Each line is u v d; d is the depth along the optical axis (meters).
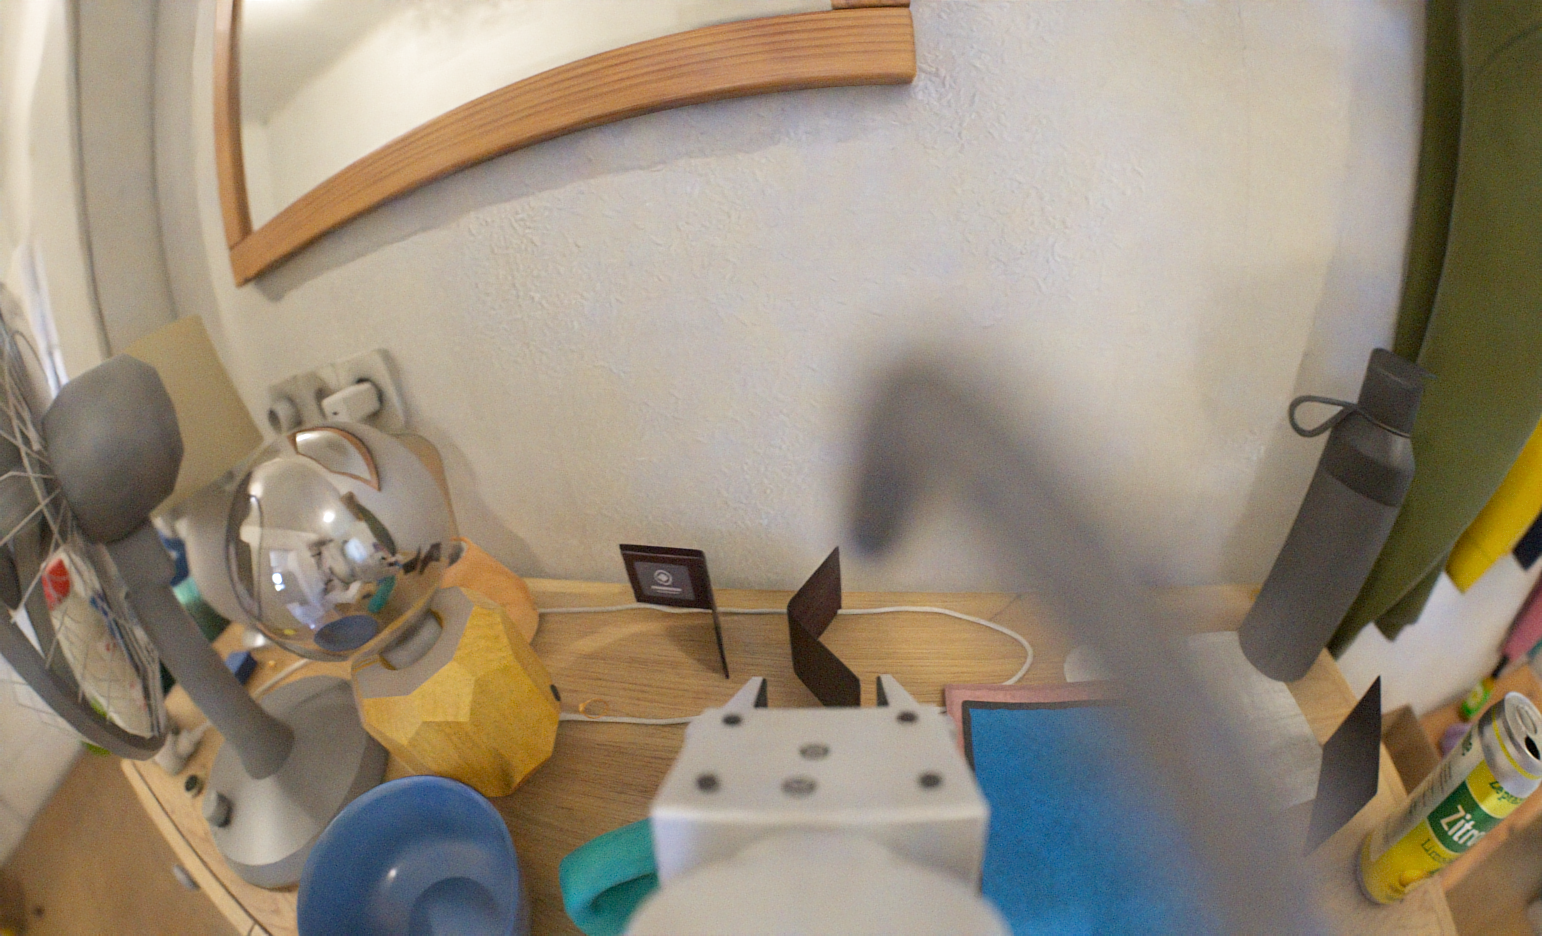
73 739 0.688
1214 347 0.281
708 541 0.436
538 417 0.393
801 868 0.069
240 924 0.145
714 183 0.284
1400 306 0.203
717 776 0.114
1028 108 0.230
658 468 0.403
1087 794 0.242
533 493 0.437
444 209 0.304
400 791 0.217
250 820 0.196
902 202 0.276
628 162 0.280
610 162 0.281
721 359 0.348
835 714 0.152
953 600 0.404
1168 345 0.289
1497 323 0.097
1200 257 0.252
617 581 0.479
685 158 0.276
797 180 0.277
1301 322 0.251
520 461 0.420
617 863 0.172
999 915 0.195
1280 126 0.182
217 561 0.327
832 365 0.340
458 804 0.225
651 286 0.325
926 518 0.393
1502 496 0.171
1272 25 0.138
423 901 0.200
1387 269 0.199
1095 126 0.226
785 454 0.381
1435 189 0.122
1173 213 0.242
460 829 0.231
